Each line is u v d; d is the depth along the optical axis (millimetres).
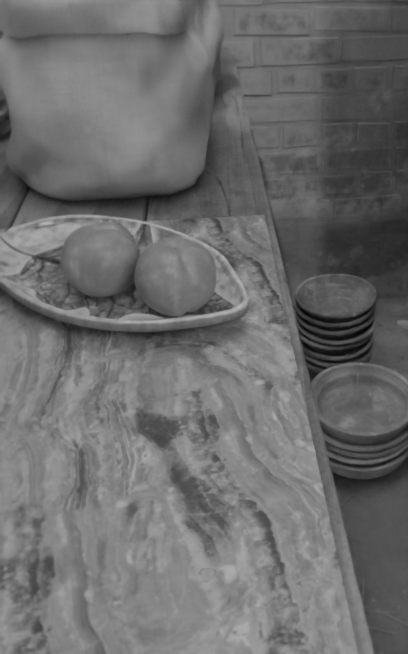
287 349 716
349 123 2319
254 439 603
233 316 720
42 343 719
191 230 944
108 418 624
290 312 778
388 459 1804
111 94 924
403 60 2246
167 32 931
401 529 1764
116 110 934
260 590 480
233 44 2133
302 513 536
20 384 663
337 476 1911
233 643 448
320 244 2524
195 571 492
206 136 1100
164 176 990
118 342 722
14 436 604
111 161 952
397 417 1896
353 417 1923
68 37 905
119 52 910
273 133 2292
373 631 1533
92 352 707
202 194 1051
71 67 912
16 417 624
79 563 497
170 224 958
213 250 829
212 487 557
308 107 2270
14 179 1087
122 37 902
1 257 834
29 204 1009
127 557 501
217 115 1379
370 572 1657
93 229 759
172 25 935
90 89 914
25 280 802
